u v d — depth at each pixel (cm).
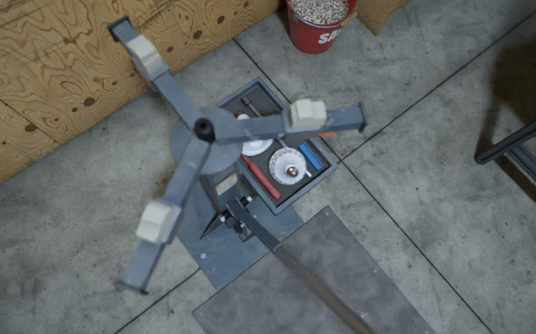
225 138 72.3
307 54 176.2
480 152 165.7
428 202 158.2
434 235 154.3
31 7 102.2
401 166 162.3
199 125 69.4
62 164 156.4
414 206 157.4
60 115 142.6
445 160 163.9
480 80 176.1
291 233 151.5
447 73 176.4
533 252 154.0
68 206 151.6
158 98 166.7
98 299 142.2
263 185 100.6
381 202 157.4
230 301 143.2
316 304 144.1
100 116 158.7
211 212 152.5
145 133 161.8
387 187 159.3
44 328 138.6
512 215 158.1
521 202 159.9
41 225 149.1
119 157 158.3
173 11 137.5
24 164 151.7
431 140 166.3
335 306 70.0
